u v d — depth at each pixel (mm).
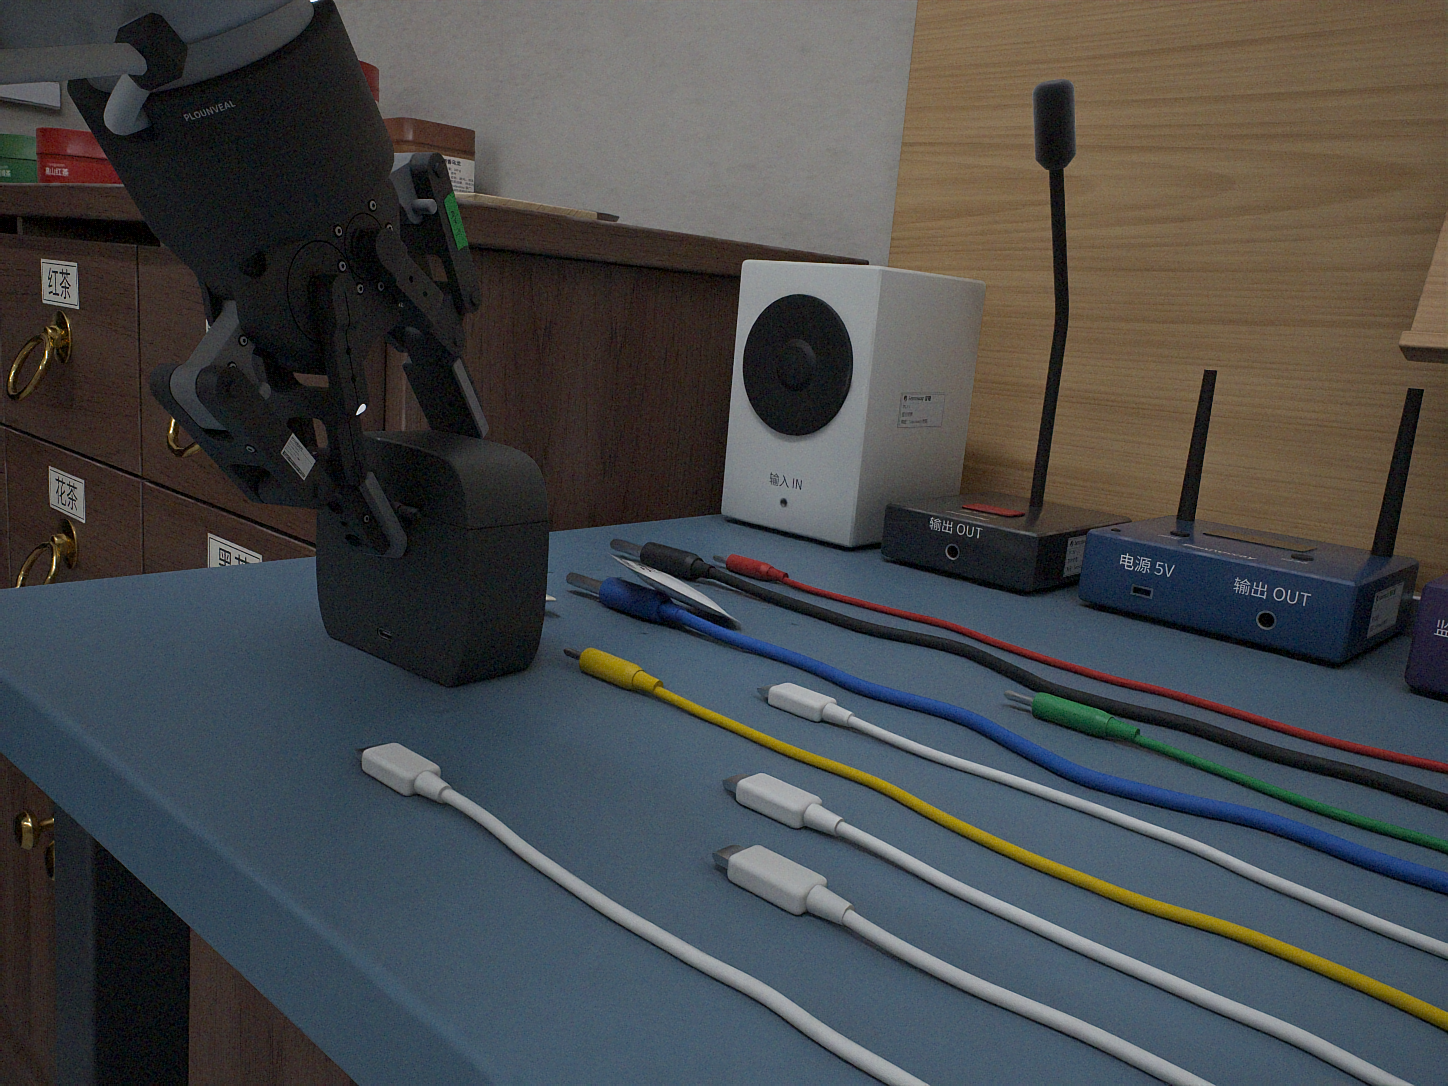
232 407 334
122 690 385
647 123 1075
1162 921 291
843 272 688
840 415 699
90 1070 486
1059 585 667
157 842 313
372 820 307
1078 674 495
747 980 243
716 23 1008
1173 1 732
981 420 847
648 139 1075
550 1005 235
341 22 332
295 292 354
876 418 696
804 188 959
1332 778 400
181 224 328
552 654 460
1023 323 818
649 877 289
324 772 334
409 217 412
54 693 378
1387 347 669
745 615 543
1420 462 663
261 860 282
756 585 573
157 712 369
